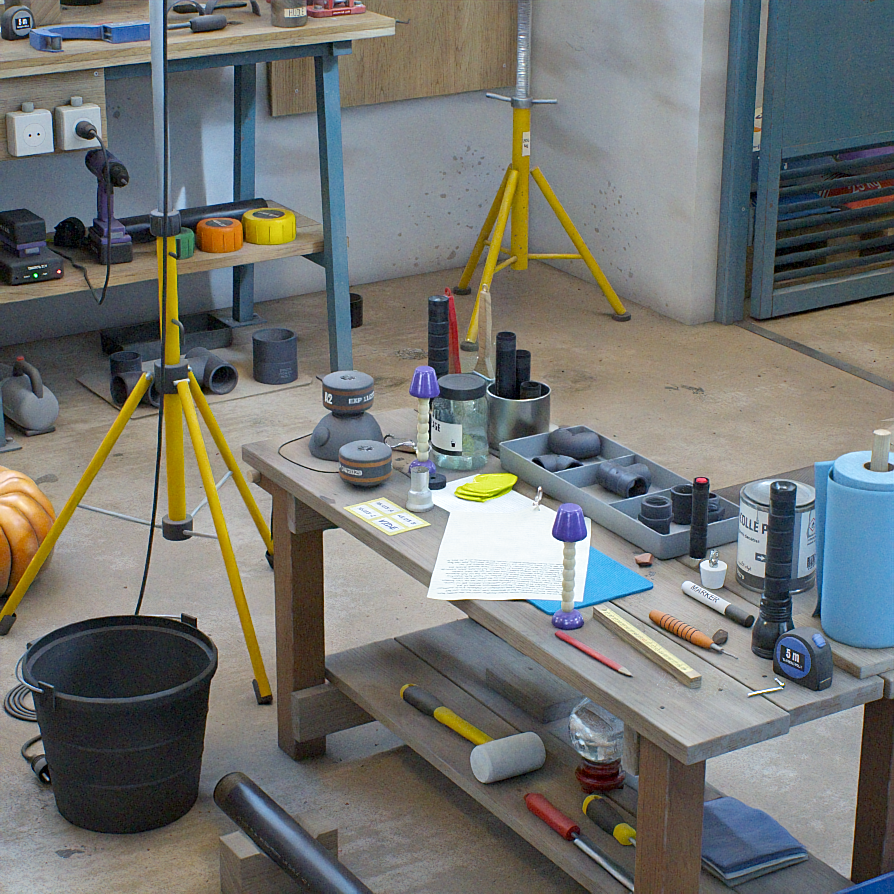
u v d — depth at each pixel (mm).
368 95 5920
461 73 6053
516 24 6098
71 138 4778
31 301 5627
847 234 5931
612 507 3224
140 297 5786
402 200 6120
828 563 2854
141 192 5695
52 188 5562
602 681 2805
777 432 5089
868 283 5985
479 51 6062
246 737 3743
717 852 3083
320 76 5176
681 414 5194
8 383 5081
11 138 4724
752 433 5082
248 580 4325
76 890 3308
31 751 3695
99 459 3981
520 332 5749
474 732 3384
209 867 3368
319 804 3541
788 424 5133
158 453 3892
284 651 3621
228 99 5744
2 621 4086
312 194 5963
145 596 4255
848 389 5360
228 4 5219
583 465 3390
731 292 5785
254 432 5070
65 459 4909
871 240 5950
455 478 3431
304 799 3555
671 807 2761
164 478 4809
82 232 5266
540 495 3343
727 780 3619
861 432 5092
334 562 4406
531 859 3393
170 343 3901
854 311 5928
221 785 3381
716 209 5736
